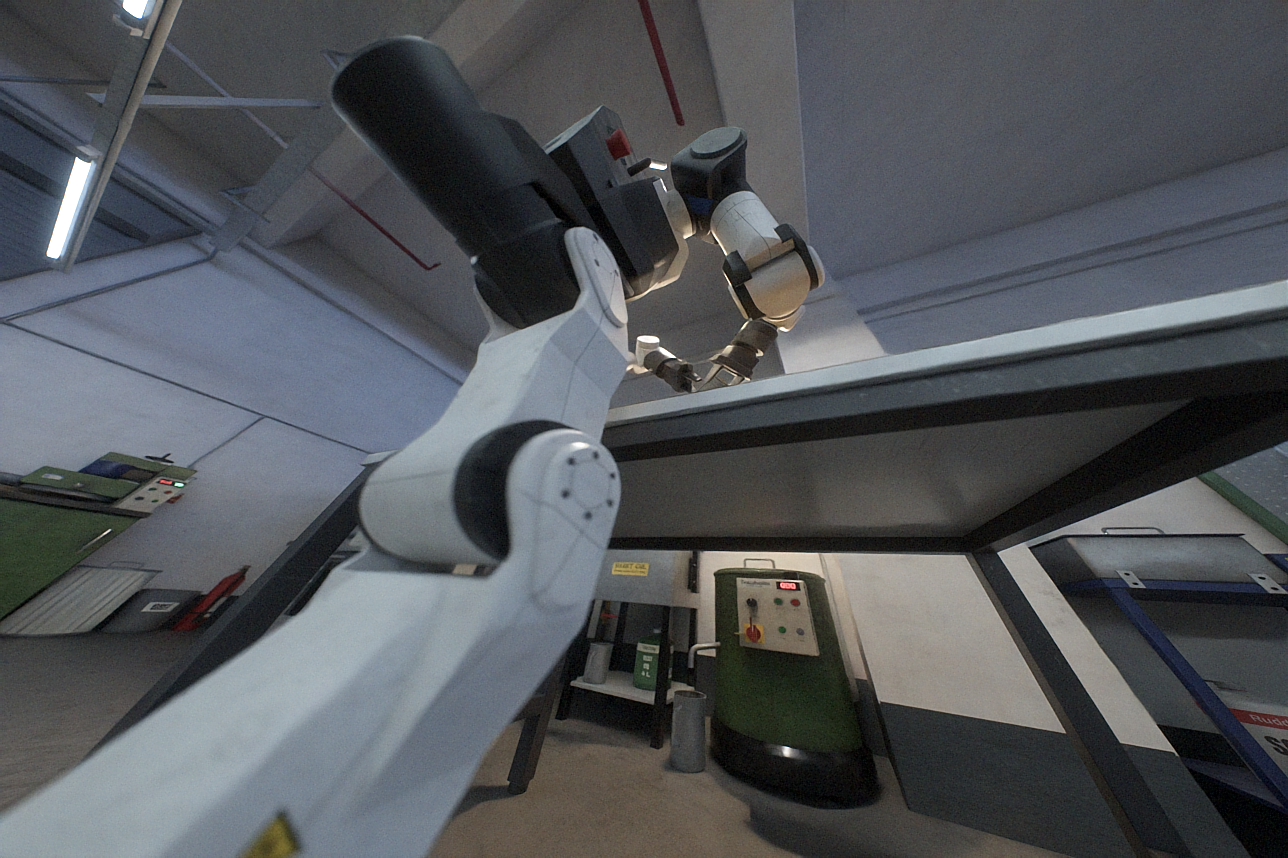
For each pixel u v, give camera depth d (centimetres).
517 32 183.8
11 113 192.7
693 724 96.9
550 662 18.4
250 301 289.2
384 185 288.5
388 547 22.0
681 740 94.8
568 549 18.7
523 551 17.1
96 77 236.6
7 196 201.5
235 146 270.8
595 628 184.7
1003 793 77.4
